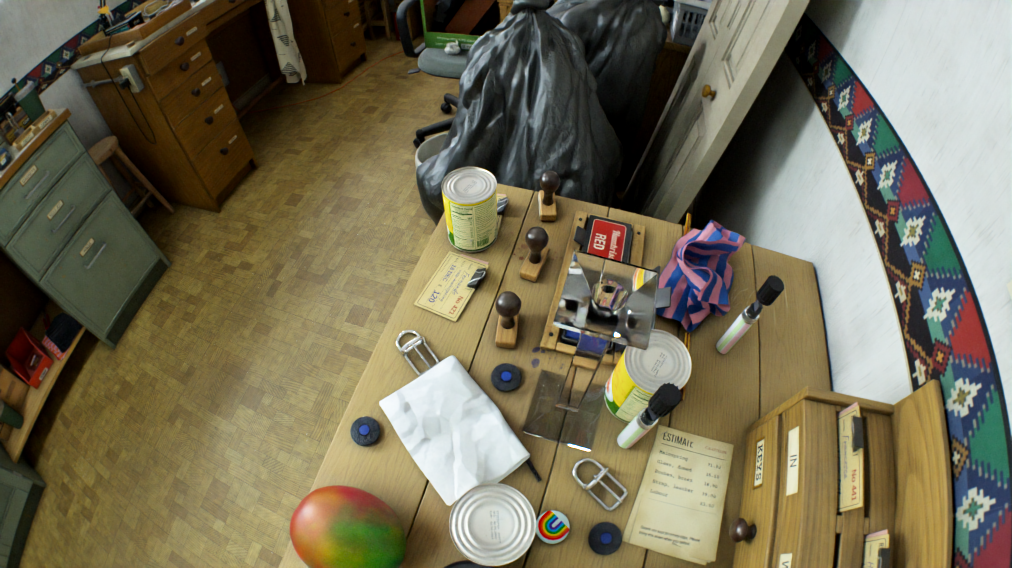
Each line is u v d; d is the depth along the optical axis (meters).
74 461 1.055
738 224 1.091
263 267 1.591
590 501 0.435
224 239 1.690
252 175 1.945
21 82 0.928
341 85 2.441
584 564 0.394
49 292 1.001
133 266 1.385
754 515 0.368
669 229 0.670
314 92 2.413
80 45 1.159
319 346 1.386
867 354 0.434
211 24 1.409
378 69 2.545
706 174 0.880
